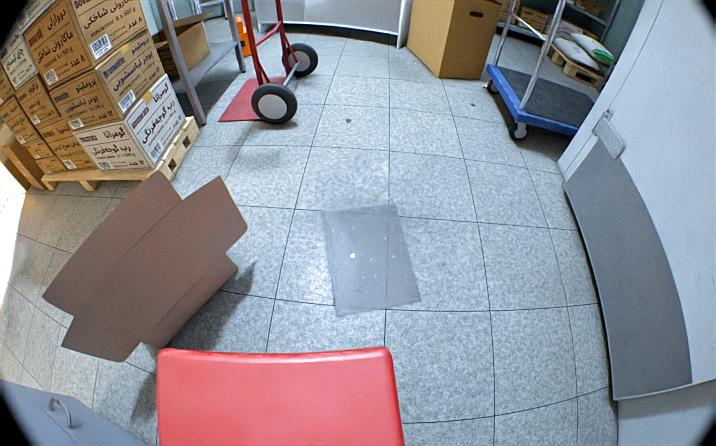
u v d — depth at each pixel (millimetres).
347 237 818
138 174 811
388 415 205
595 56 1537
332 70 1392
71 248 719
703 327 255
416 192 922
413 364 624
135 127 679
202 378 209
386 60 1492
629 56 525
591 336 640
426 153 1032
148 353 573
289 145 1031
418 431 528
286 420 197
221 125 1108
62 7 238
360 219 854
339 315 690
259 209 861
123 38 500
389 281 747
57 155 721
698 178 315
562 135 1203
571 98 1145
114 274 374
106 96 523
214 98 1245
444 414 551
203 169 956
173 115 878
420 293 730
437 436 519
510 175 996
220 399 200
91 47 393
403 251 799
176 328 611
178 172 947
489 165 1018
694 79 265
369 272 760
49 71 380
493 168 1010
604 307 648
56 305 260
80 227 777
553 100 1089
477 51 1269
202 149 1020
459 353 639
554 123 975
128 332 453
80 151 726
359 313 695
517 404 552
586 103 1149
